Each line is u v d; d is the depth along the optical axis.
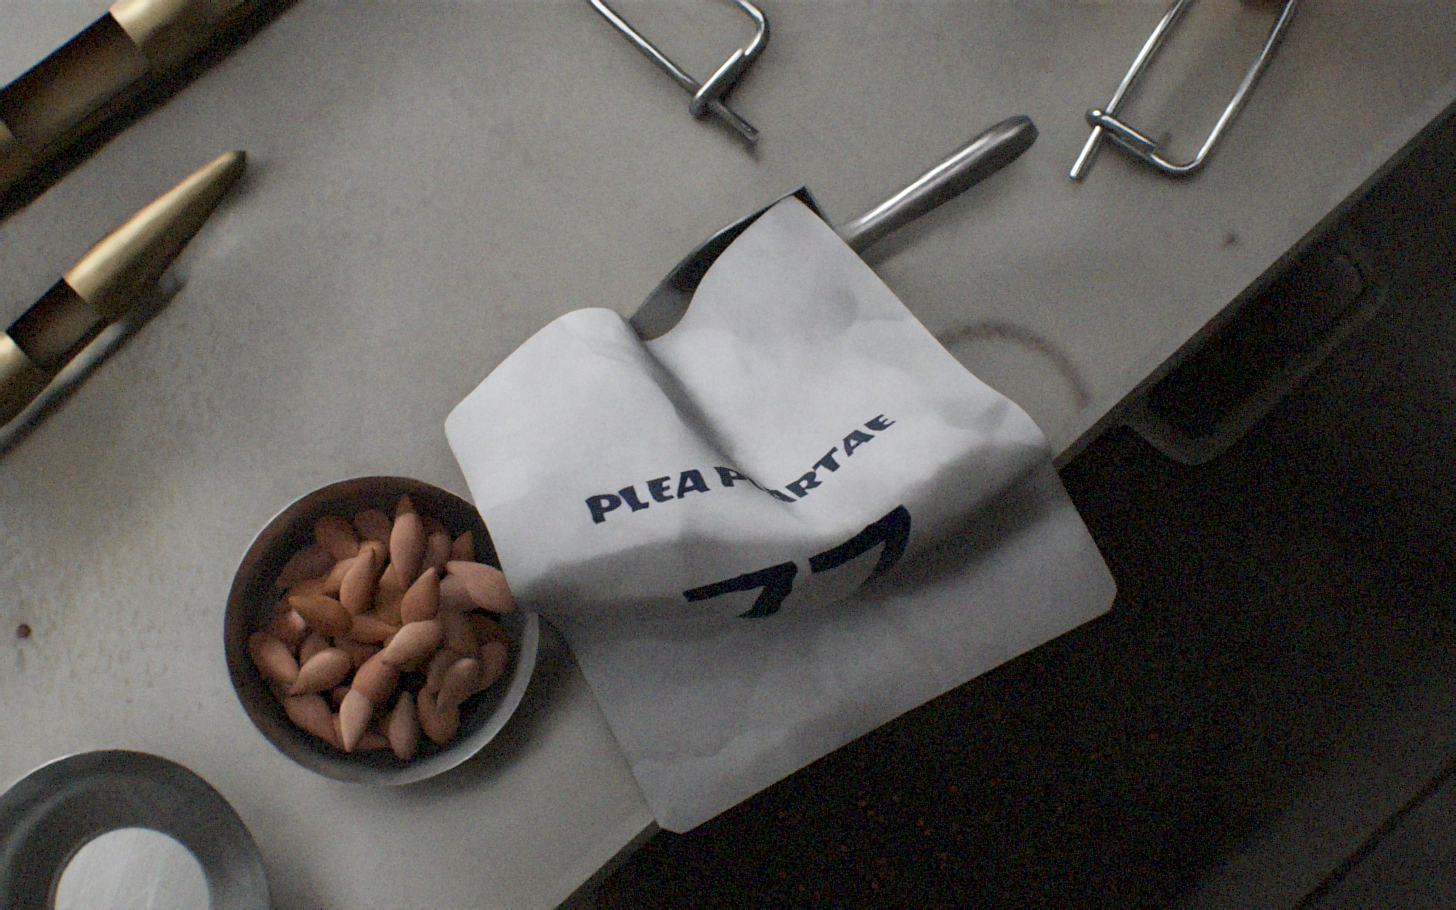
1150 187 0.924
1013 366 0.916
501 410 0.882
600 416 0.860
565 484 0.839
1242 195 0.924
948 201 0.923
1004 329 0.917
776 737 0.887
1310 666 1.702
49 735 0.897
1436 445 1.721
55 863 0.885
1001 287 0.919
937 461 0.838
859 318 0.886
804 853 1.684
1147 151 0.911
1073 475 1.718
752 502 0.836
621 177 0.924
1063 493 0.906
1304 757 1.694
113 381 0.914
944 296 0.919
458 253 0.920
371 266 0.919
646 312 0.912
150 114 0.926
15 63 0.929
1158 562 1.710
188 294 0.918
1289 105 0.929
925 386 0.870
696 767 0.889
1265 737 1.695
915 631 0.892
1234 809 1.689
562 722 0.899
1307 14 0.933
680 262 0.901
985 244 0.921
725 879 1.682
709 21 0.932
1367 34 0.932
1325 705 1.698
